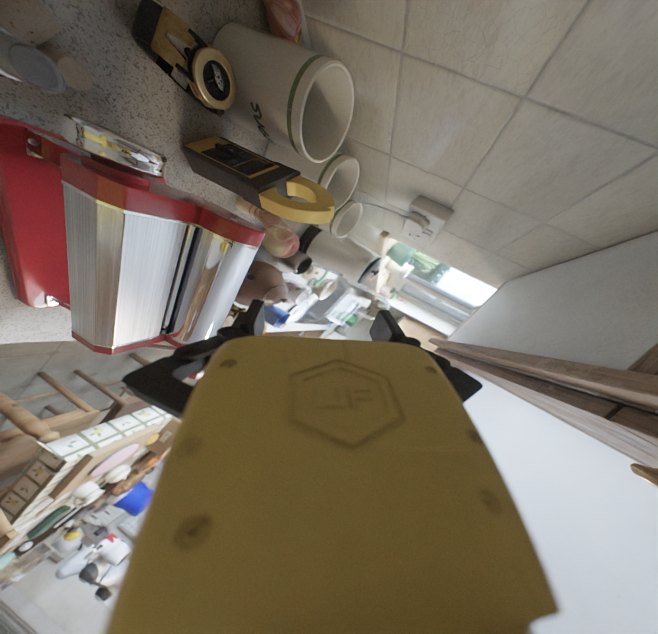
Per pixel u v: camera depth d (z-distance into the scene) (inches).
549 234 14.93
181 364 4.05
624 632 23.87
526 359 9.31
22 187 7.70
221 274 9.42
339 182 16.49
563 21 6.92
